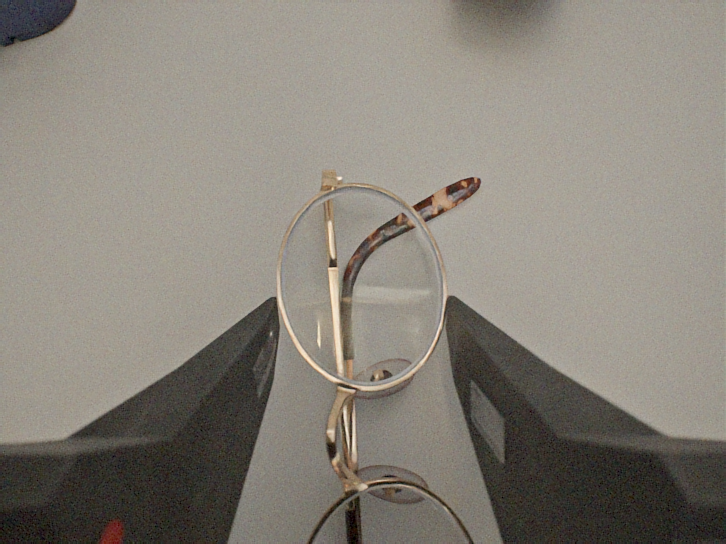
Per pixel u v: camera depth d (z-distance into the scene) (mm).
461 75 158
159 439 68
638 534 54
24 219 169
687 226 134
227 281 150
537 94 152
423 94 158
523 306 135
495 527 121
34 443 63
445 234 144
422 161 152
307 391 137
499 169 147
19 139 179
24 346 155
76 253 162
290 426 135
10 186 174
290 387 138
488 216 143
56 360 152
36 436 146
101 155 172
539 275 136
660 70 148
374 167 154
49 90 184
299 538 127
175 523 74
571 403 78
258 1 180
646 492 52
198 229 157
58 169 173
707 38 148
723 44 147
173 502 73
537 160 146
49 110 181
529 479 81
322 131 160
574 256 136
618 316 130
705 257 131
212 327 147
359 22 170
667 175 139
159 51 181
